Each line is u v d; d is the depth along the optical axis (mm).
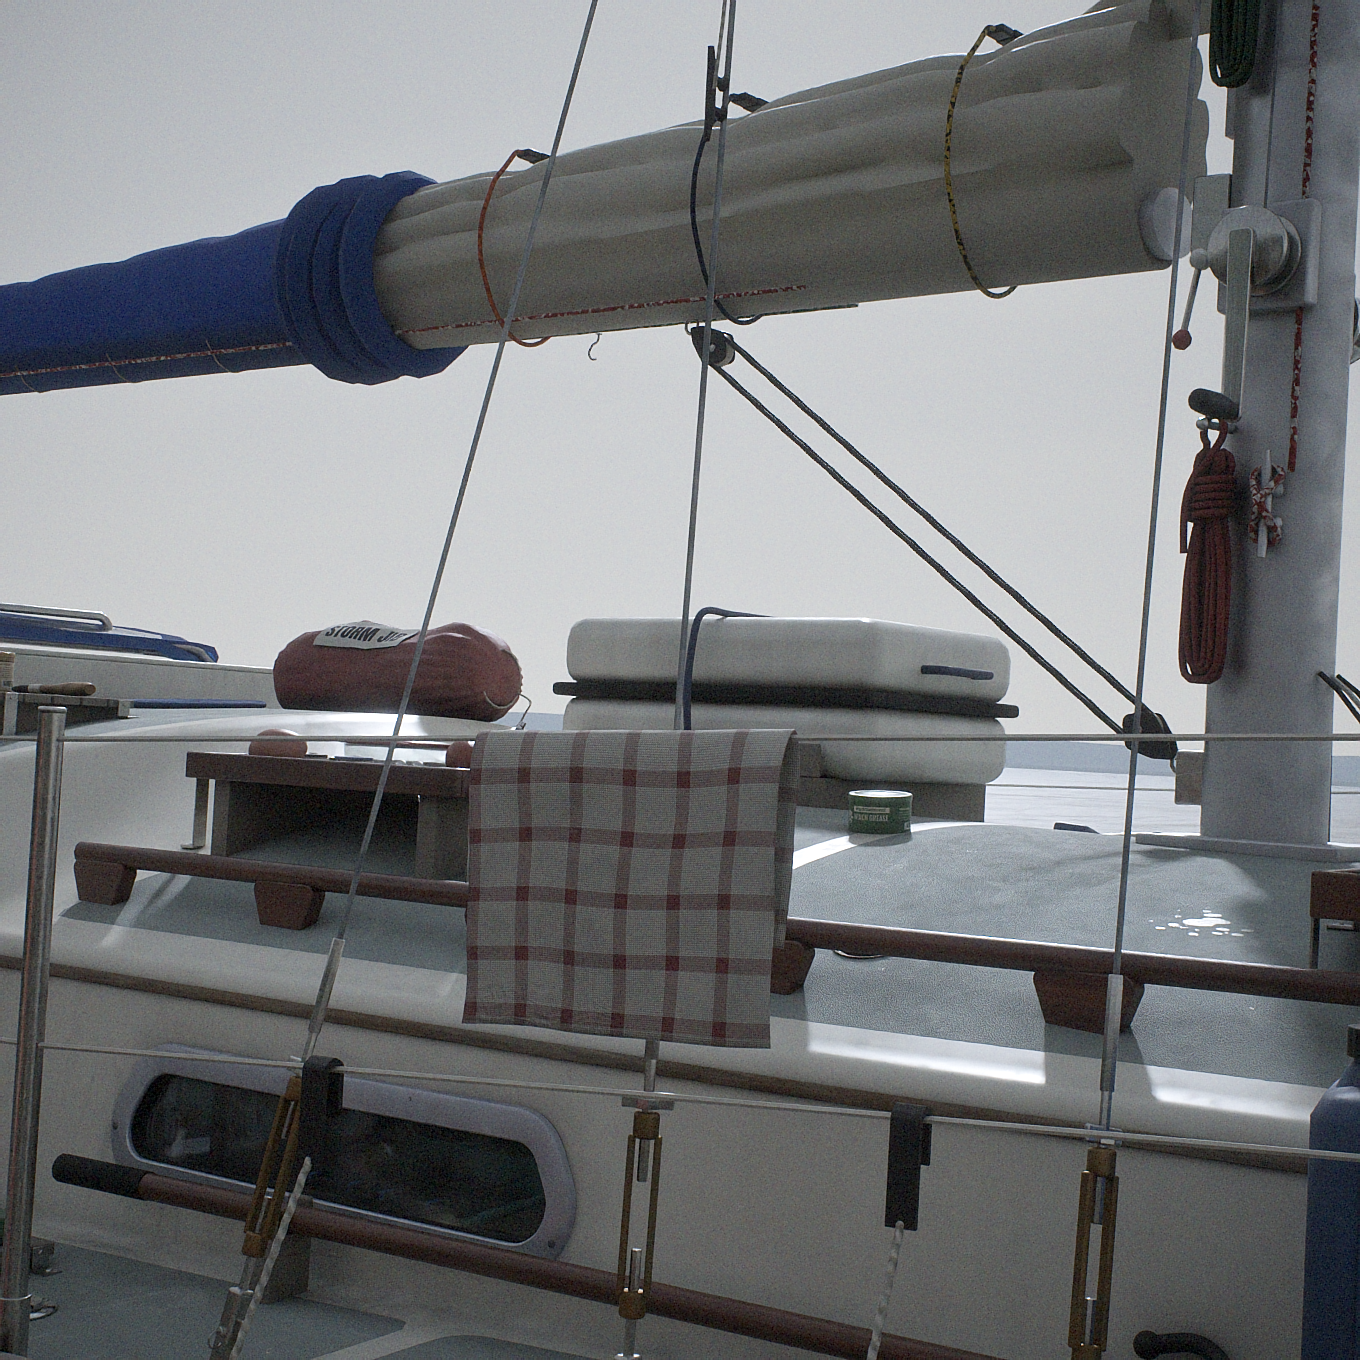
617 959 1785
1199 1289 1869
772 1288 2069
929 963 2259
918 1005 2170
